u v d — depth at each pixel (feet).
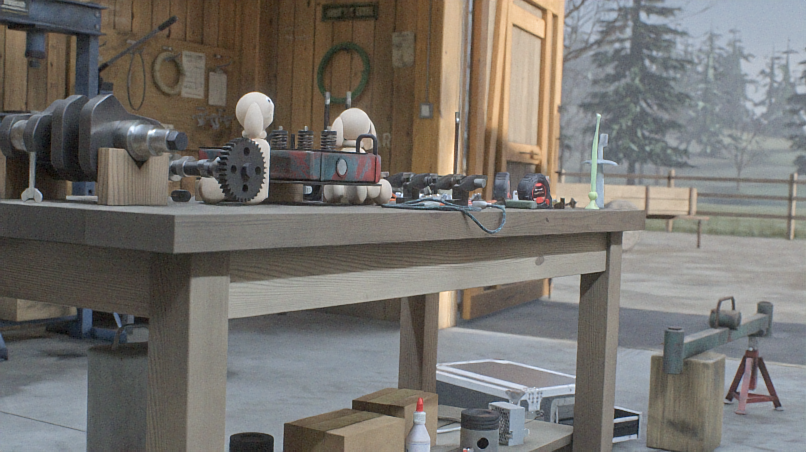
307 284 4.947
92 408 5.276
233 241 4.316
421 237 5.501
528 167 25.297
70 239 4.362
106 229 4.234
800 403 14.593
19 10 16.297
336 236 4.893
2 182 5.055
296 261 4.870
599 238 7.775
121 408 5.134
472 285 6.244
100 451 5.227
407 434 7.148
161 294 4.353
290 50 22.854
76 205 4.552
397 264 5.568
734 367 17.429
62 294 4.745
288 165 5.758
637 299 27.534
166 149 4.682
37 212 4.468
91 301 4.646
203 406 4.365
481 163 21.709
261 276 4.673
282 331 19.598
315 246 4.772
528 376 11.686
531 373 11.879
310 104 22.588
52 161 4.817
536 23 24.993
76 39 17.673
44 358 15.851
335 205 6.133
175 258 4.308
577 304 25.850
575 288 29.887
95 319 19.950
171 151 4.697
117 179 4.715
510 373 11.831
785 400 14.772
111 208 4.359
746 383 13.894
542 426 8.292
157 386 4.375
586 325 7.993
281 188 6.433
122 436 5.144
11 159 5.065
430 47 20.321
